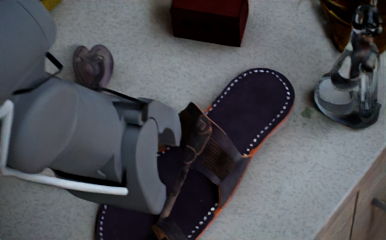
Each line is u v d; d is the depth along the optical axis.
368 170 1.043
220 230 1.010
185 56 1.128
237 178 1.022
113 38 1.147
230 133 1.055
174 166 1.043
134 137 0.788
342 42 1.113
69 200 1.038
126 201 0.840
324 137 1.061
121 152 0.792
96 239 1.012
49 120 0.658
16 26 0.602
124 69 1.123
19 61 0.607
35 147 0.658
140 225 1.009
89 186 0.761
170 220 0.979
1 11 0.600
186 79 1.111
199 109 0.994
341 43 1.113
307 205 1.019
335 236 1.203
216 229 1.011
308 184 1.032
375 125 1.066
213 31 1.117
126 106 0.796
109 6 1.172
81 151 0.729
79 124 0.710
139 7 1.169
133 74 1.118
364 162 1.042
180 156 1.049
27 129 0.644
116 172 0.790
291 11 1.153
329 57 1.116
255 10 1.157
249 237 1.004
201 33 1.125
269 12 1.154
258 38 1.135
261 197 1.027
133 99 0.794
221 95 1.080
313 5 1.156
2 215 1.033
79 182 0.754
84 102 0.723
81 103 0.717
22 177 0.692
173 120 0.852
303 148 1.056
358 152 1.049
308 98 1.089
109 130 0.757
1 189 1.049
